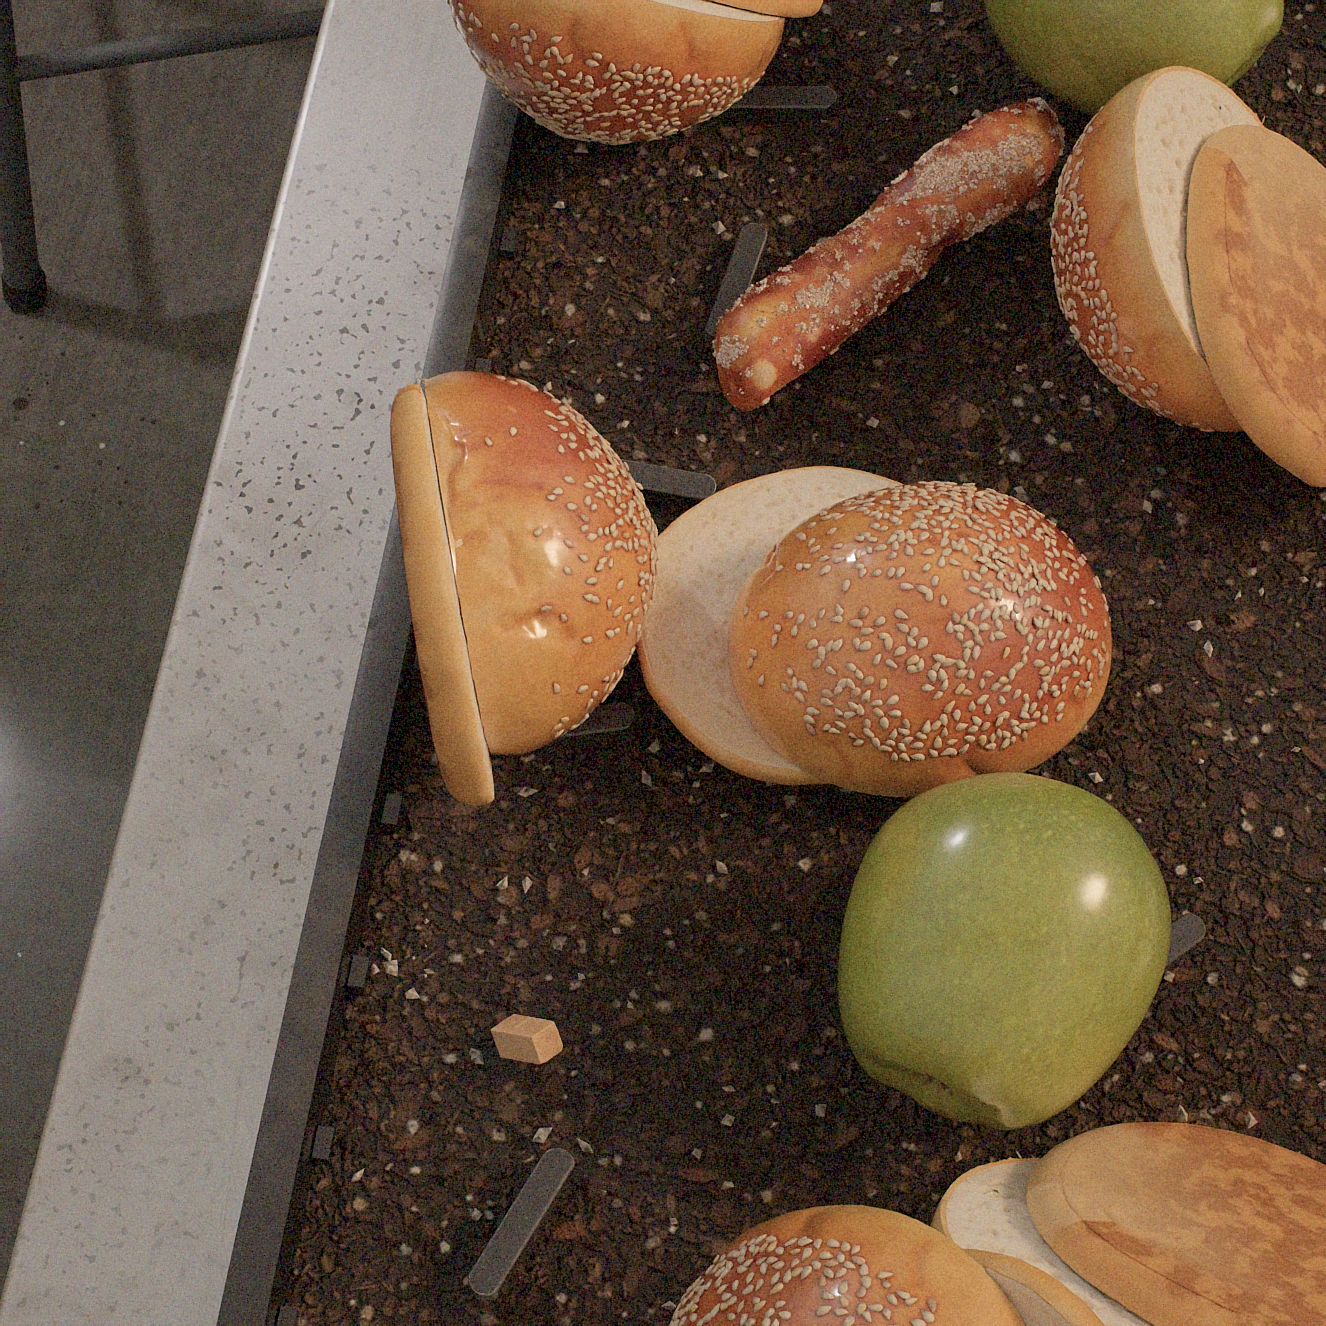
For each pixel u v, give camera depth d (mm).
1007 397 792
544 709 692
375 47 903
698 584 746
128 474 1868
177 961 767
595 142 828
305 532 826
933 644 691
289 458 837
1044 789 665
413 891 726
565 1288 681
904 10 851
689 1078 704
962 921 646
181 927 772
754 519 760
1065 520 775
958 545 697
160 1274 730
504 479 685
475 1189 691
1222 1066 707
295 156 885
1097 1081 705
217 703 801
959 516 705
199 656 808
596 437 715
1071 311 759
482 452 687
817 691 699
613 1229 687
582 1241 686
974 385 792
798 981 716
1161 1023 712
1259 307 735
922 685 693
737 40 777
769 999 712
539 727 697
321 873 714
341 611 814
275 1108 687
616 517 699
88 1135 746
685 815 735
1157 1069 706
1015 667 698
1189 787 741
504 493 683
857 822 734
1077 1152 664
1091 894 648
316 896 712
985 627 693
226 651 808
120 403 1892
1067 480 781
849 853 730
